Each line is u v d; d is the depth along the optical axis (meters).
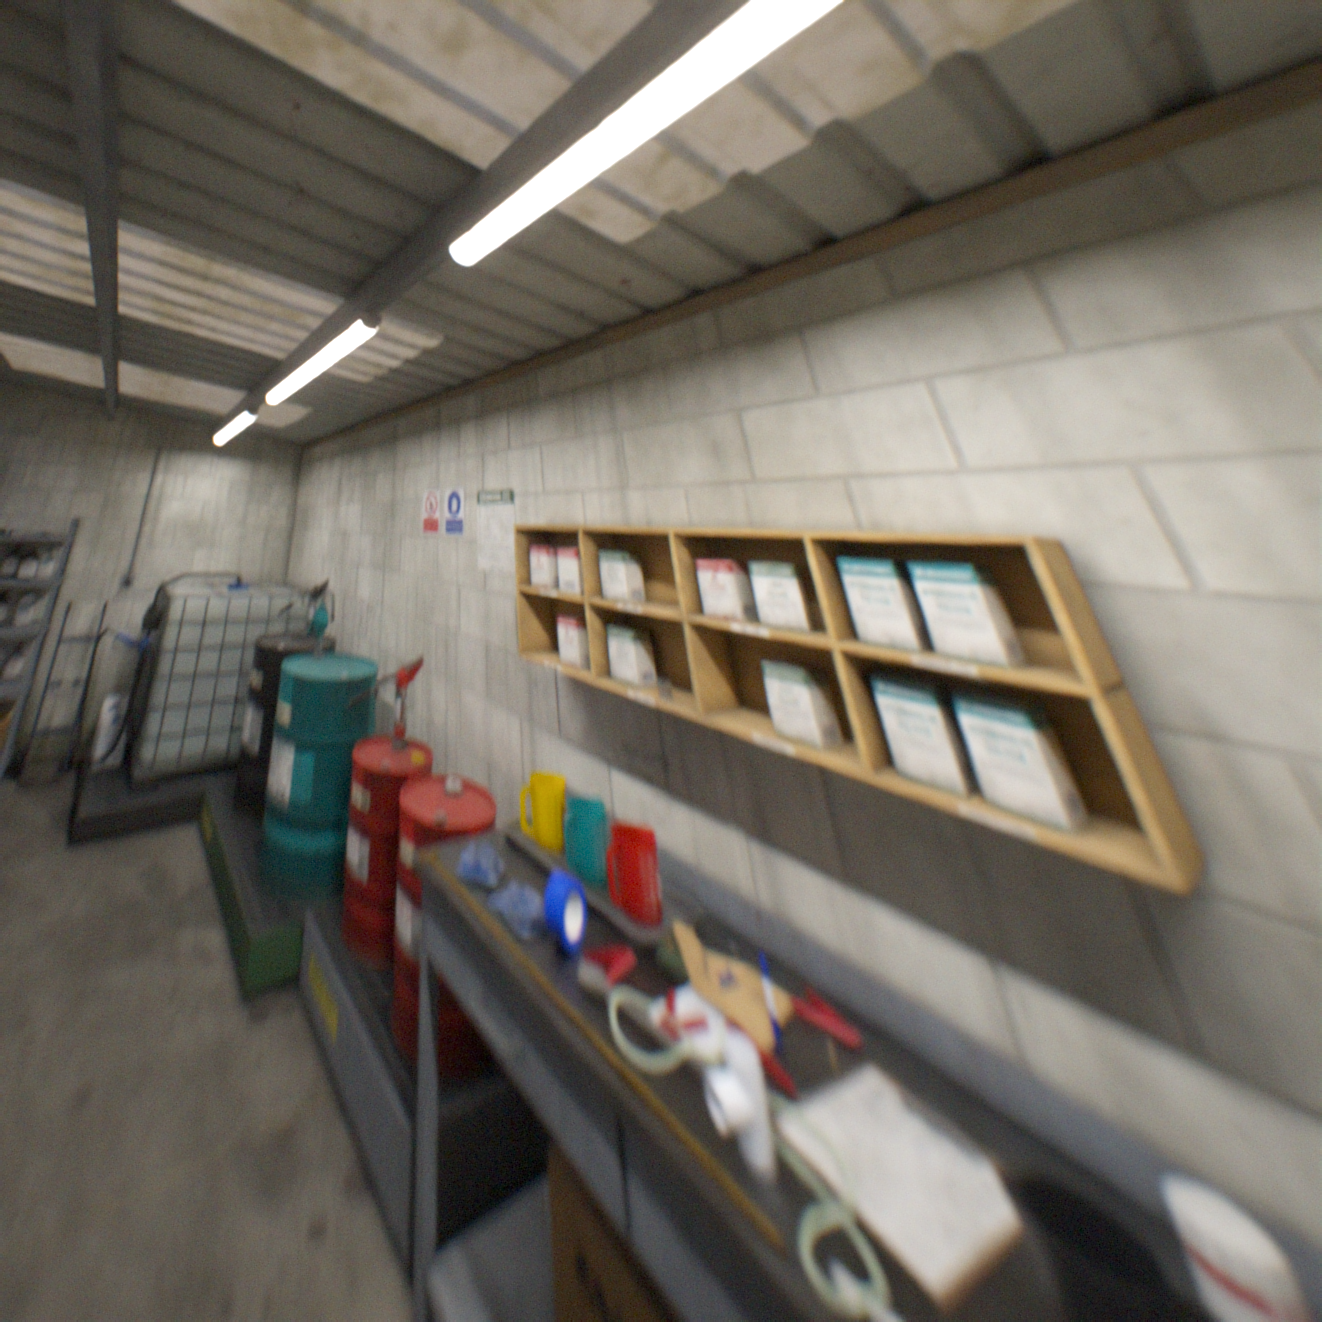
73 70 1.035
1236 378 0.855
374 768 2.114
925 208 1.324
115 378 3.849
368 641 3.286
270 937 2.070
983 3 0.847
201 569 4.695
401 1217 1.317
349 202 1.542
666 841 1.464
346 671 2.783
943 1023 0.957
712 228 1.453
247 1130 1.564
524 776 1.960
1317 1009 0.697
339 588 3.867
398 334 2.436
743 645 1.397
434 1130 1.273
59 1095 1.631
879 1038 1.005
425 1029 1.337
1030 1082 0.864
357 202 1.538
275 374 3.080
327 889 2.274
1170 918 0.800
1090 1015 0.840
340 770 2.454
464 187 1.416
